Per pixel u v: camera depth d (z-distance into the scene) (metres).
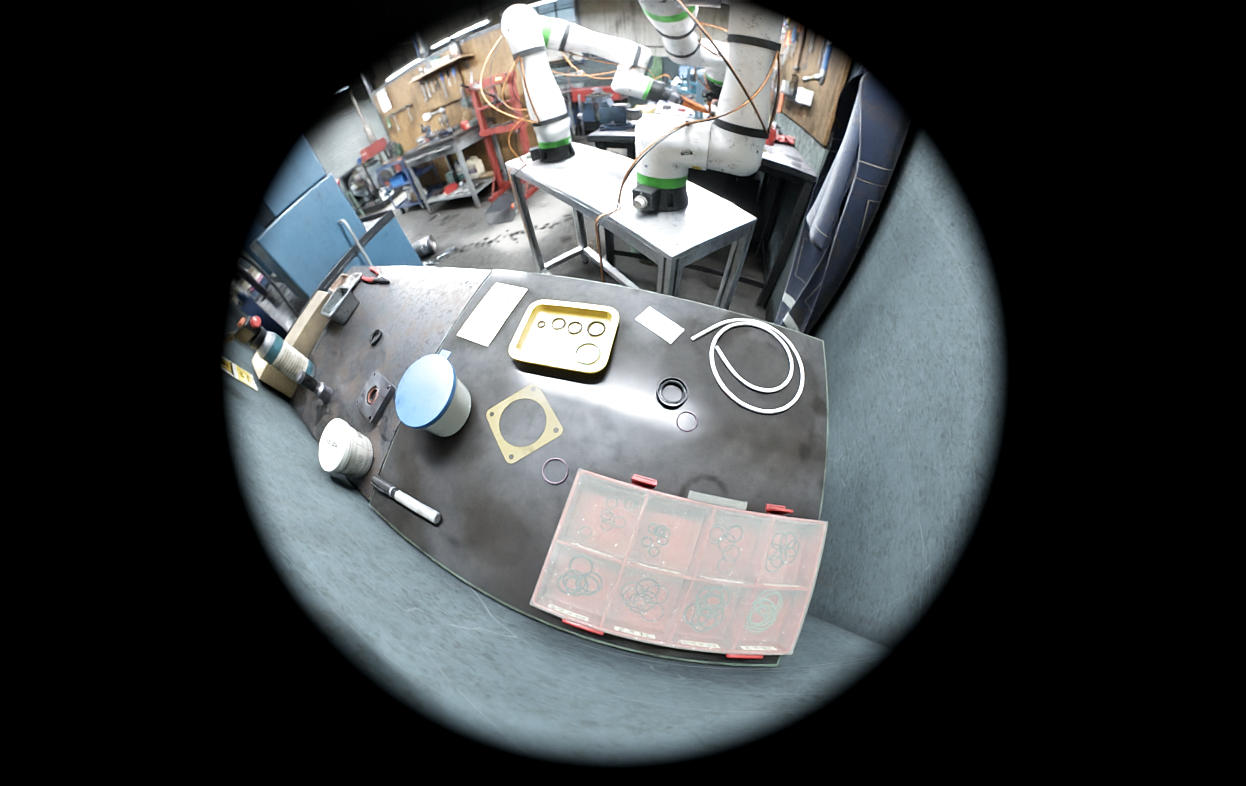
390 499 0.277
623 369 0.354
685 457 0.298
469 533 0.263
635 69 0.611
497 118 1.957
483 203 2.499
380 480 0.277
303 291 0.662
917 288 0.314
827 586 0.358
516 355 0.352
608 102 0.891
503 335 0.392
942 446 0.218
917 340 0.315
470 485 0.291
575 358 0.362
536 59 0.450
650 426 0.318
